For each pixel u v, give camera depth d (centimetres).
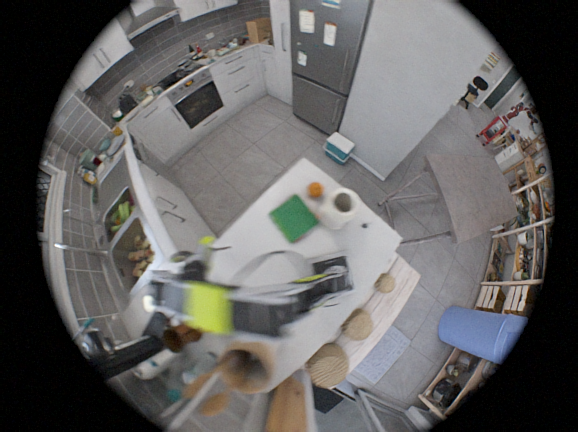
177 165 185.0
